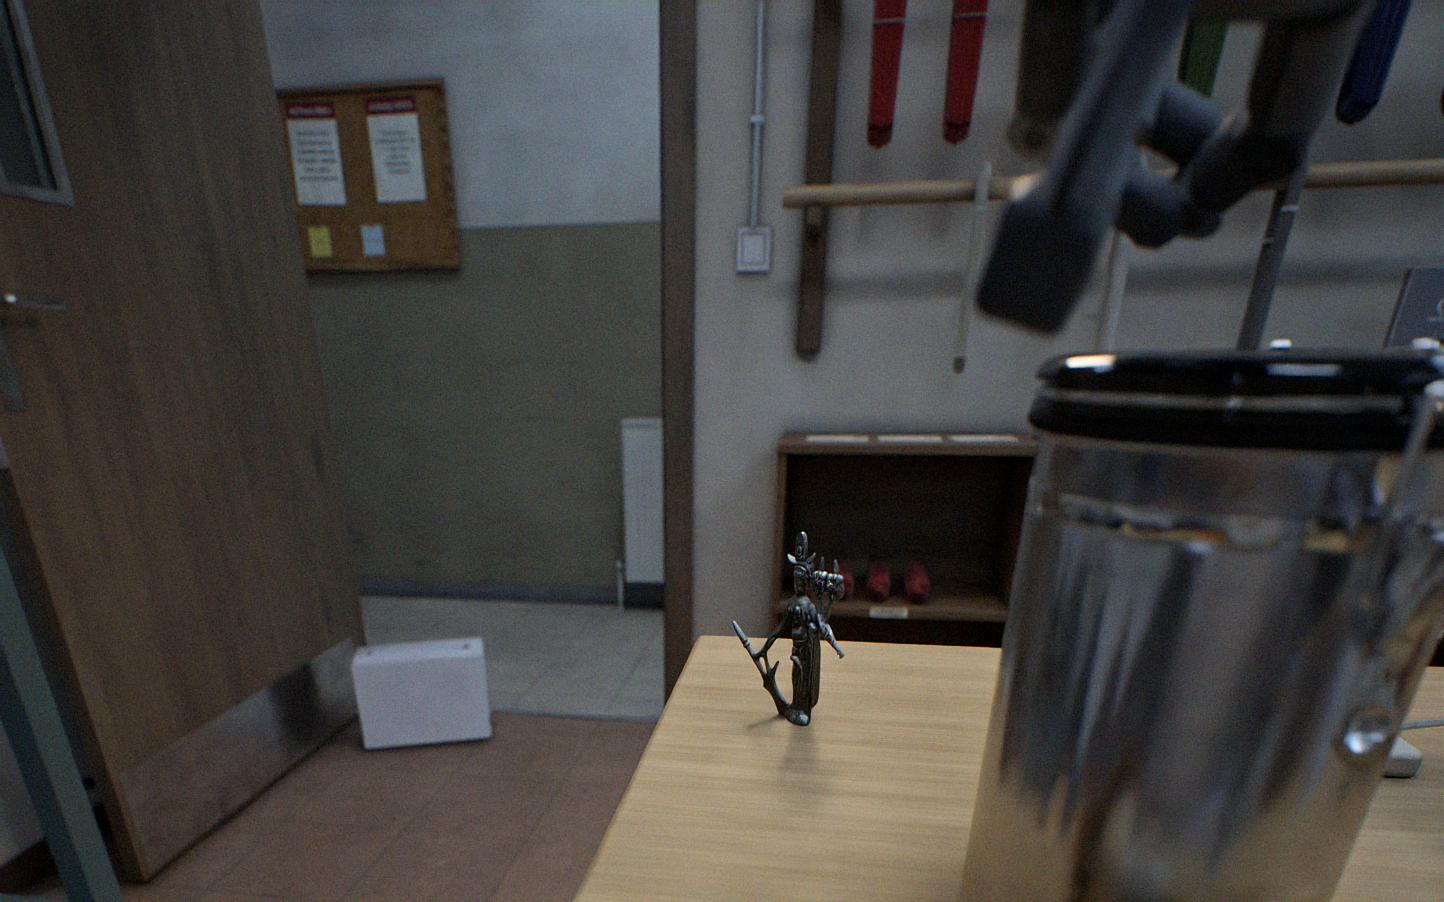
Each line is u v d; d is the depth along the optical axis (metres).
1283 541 0.215
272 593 2.324
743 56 1.940
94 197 1.687
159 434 1.894
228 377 2.096
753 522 2.383
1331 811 0.248
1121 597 0.241
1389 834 0.406
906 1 1.672
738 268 2.113
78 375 1.680
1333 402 0.197
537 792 2.339
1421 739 0.501
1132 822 0.259
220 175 2.021
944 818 0.425
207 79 1.959
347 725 2.770
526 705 2.906
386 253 3.530
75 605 1.711
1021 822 0.289
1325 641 0.223
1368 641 0.203
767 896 0.367
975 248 1.823
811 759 0.487
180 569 1.985
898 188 1.823
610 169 3.274
